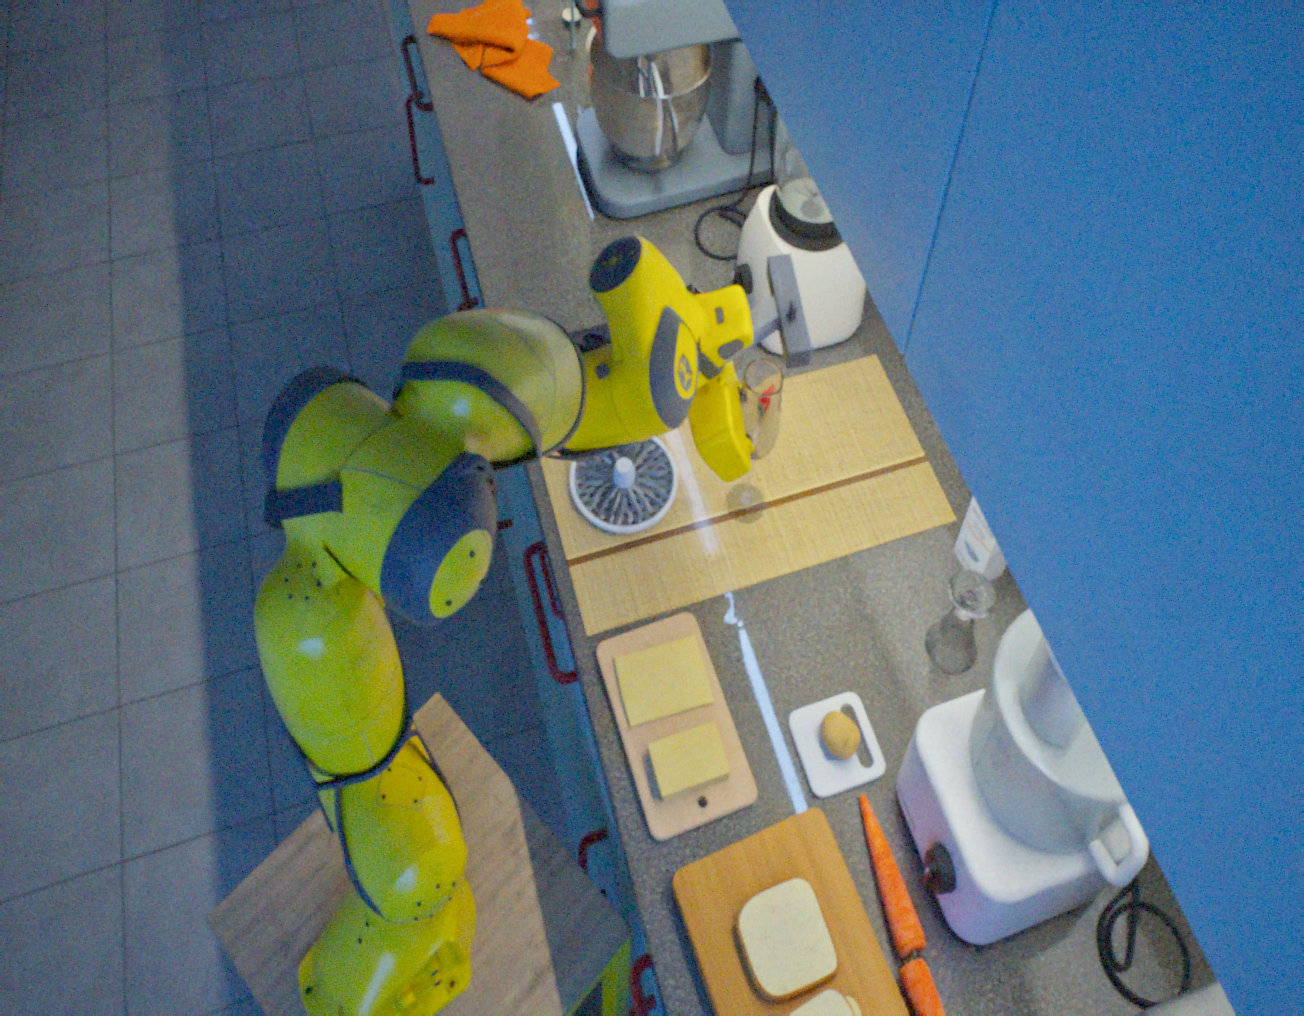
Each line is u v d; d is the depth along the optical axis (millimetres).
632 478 1538
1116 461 726
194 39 3580
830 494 1563
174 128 3345
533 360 925
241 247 3094
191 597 2502
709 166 1870
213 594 2509
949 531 1543
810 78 1082
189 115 3380
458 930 1296
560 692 1862
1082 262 723
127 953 2093
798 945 1204
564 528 1509
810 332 1671
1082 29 682
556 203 1857
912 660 1432
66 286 2982
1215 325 619
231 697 2378
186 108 3397
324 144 3342
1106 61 667
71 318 2923
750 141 1880
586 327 1711
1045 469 808
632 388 1156
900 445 1616
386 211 3201
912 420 1646
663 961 1218
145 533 2585
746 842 1274
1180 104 615
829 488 1568
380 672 918
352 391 884
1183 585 684
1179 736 714
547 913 1384
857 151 1011
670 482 1559
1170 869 749
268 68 3520
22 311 2927
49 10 3621
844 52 1001
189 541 2579
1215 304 616
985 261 836
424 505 822
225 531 2599
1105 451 736
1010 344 823
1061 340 761
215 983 2073
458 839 1054
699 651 1406
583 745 1673
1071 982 1228
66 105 3375
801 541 1518
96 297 2967
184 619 2471
